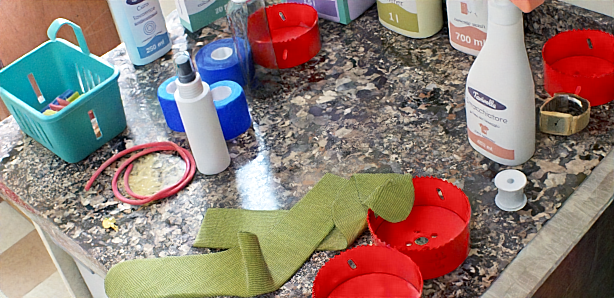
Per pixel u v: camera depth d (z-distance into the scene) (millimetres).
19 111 1068
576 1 1046
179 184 979
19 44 1887
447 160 942
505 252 825
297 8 1183
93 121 1091
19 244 2326
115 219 952
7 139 1120
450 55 1095
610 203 852
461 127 982
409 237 856
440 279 814
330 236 879
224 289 846
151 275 877
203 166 983
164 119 1092
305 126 1031
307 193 934
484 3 1022
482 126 908
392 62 1104
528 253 814
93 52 2046
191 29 1246
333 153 984
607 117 952
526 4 776
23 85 1120
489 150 920
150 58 1200
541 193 878
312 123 1034
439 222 865
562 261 807
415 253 792
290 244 875
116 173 1013
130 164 1022
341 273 818
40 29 1914
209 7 1247
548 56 1026
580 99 958
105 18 2036
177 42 1235
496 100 869
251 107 1080
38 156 1077
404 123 1004
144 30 1172
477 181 908
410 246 846
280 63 1128
